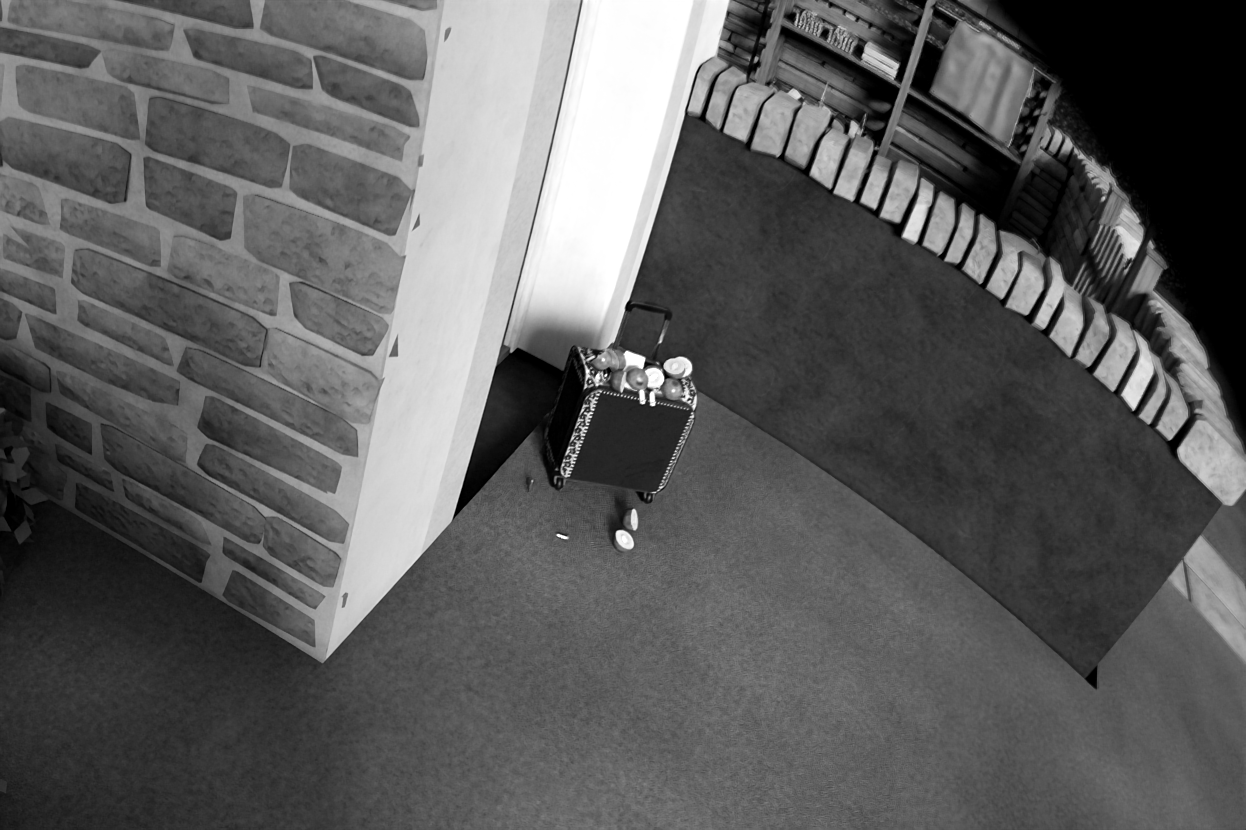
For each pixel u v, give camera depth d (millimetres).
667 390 2146
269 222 1431
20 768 2056
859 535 2478
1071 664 2301
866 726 2131
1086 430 1824
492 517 2426
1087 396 1758
